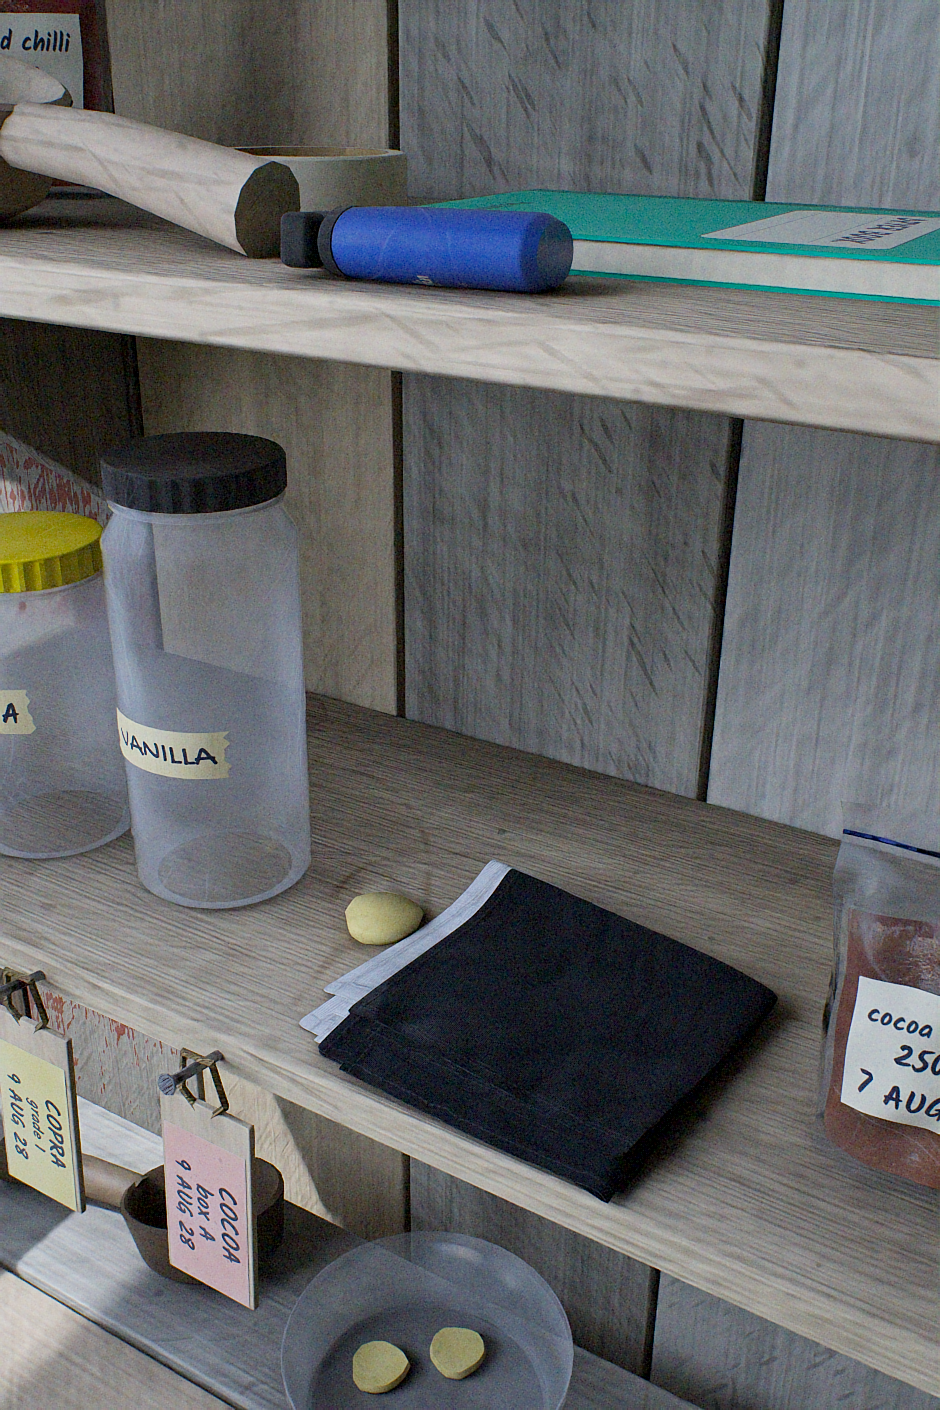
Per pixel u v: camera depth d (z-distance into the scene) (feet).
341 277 1.423
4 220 1.843
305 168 1.873
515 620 2.552
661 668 2.424
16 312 1.557
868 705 2.244
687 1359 3.036
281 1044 1.841
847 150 1.951
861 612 2.192
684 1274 1.556
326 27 2.311
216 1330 2.936
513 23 2.139
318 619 2.810
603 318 1.206
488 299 1.298
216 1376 2.833
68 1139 2.065
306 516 2.726
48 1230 3.182
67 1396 2.786
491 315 1.246
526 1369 2.856
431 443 2.507
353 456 2.611
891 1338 1.433
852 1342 1.461
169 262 1.517
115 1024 3.743
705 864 2.270
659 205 1.763
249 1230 1.900
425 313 1.277
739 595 2.293
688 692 2.413
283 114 2.417
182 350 2.738
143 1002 1.929
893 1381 2.745
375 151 2.063
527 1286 3.233
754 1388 2.959
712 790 2.461
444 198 2.312
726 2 1.964
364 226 1.341
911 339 1.128
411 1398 2.791
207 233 1.561
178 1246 2.001
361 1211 3.466
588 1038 1.793
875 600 2.172
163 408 2.822
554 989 1.888
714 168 2.058
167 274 1.434
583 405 2.317
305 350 1.364
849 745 2.288
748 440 2.186
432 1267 3.397
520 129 2.197
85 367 2.736
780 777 2.379
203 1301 3.004
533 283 1.303
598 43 2.081
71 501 3.071
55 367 2.670
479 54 2.187
